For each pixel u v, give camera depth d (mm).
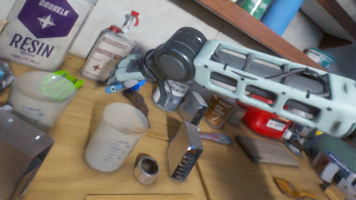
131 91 697
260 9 855
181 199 439
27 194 305
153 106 732
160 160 513
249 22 780
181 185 478
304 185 817
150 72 398
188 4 886
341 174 1187
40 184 325
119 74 437
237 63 330
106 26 777
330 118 280
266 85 294
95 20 756
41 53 569
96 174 390
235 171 625
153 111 702
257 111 1048
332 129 287
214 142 737
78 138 441
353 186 941
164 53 336
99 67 674
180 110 802
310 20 1229
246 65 324
